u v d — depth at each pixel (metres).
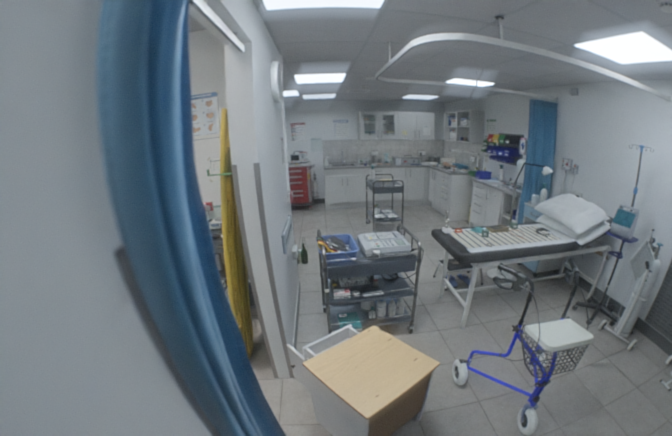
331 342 1.475
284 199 2.171
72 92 0.212
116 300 0.299
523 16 1.039
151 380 0.333
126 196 0.360
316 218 5.277
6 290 0.137
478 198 4.125
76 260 0.236
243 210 1.339
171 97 0.402
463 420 1.350
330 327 2.026
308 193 5.650
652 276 1.441
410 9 1.164
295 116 5.636
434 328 2.239
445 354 1.931
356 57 2.197
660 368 1.245
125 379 0.276
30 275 0.169
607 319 1.977
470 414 1.384
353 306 2.323
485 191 3.906
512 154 3.505
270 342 1.638
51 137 0.194
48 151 0.193
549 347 0.990
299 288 2.794
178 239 0.399
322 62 2.349
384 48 1.920
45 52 0.155
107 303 0.280
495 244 2.054
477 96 4.360
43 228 0.191
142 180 0.328
